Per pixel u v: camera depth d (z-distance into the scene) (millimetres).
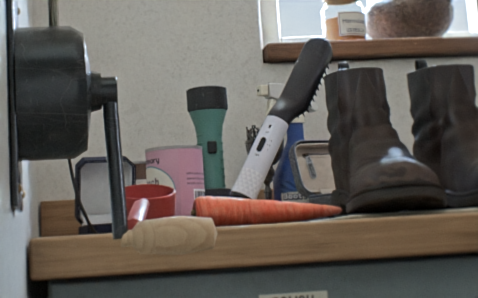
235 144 1641
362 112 1228
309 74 1290
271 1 1991
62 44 724
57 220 1560
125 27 1657
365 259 1047
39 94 707
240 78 1664
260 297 1003
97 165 1377
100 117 1622
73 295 981
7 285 628
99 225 1270
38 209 1580
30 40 726
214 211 1077
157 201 1102
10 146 702
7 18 720
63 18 1647
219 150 1429
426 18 1775
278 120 1240
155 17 1667
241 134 1646
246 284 1004
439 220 1010
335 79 1271
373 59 1710
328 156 1470
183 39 1665
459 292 1030
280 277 1010
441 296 1027
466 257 1040
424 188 1052
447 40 1698
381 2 1802
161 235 734
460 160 1186
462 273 1035
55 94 709
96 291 984
